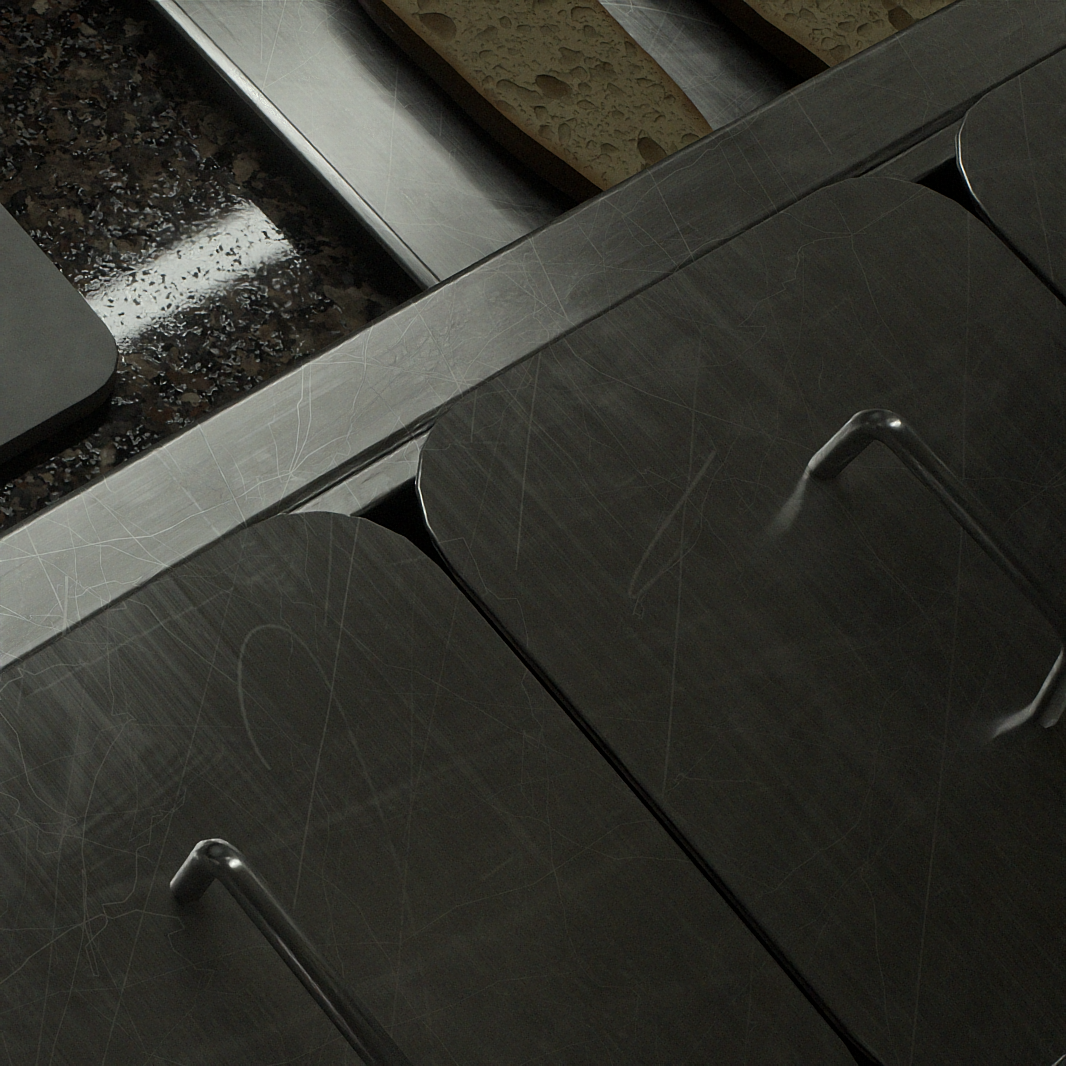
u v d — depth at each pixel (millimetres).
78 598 445
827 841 436
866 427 446
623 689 444
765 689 447
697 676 447
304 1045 410
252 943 416
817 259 491
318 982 385
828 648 452
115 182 690
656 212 497
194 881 406
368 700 438
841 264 491
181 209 689
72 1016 408
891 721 447
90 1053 406
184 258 682
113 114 701
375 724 436
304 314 678
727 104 725
